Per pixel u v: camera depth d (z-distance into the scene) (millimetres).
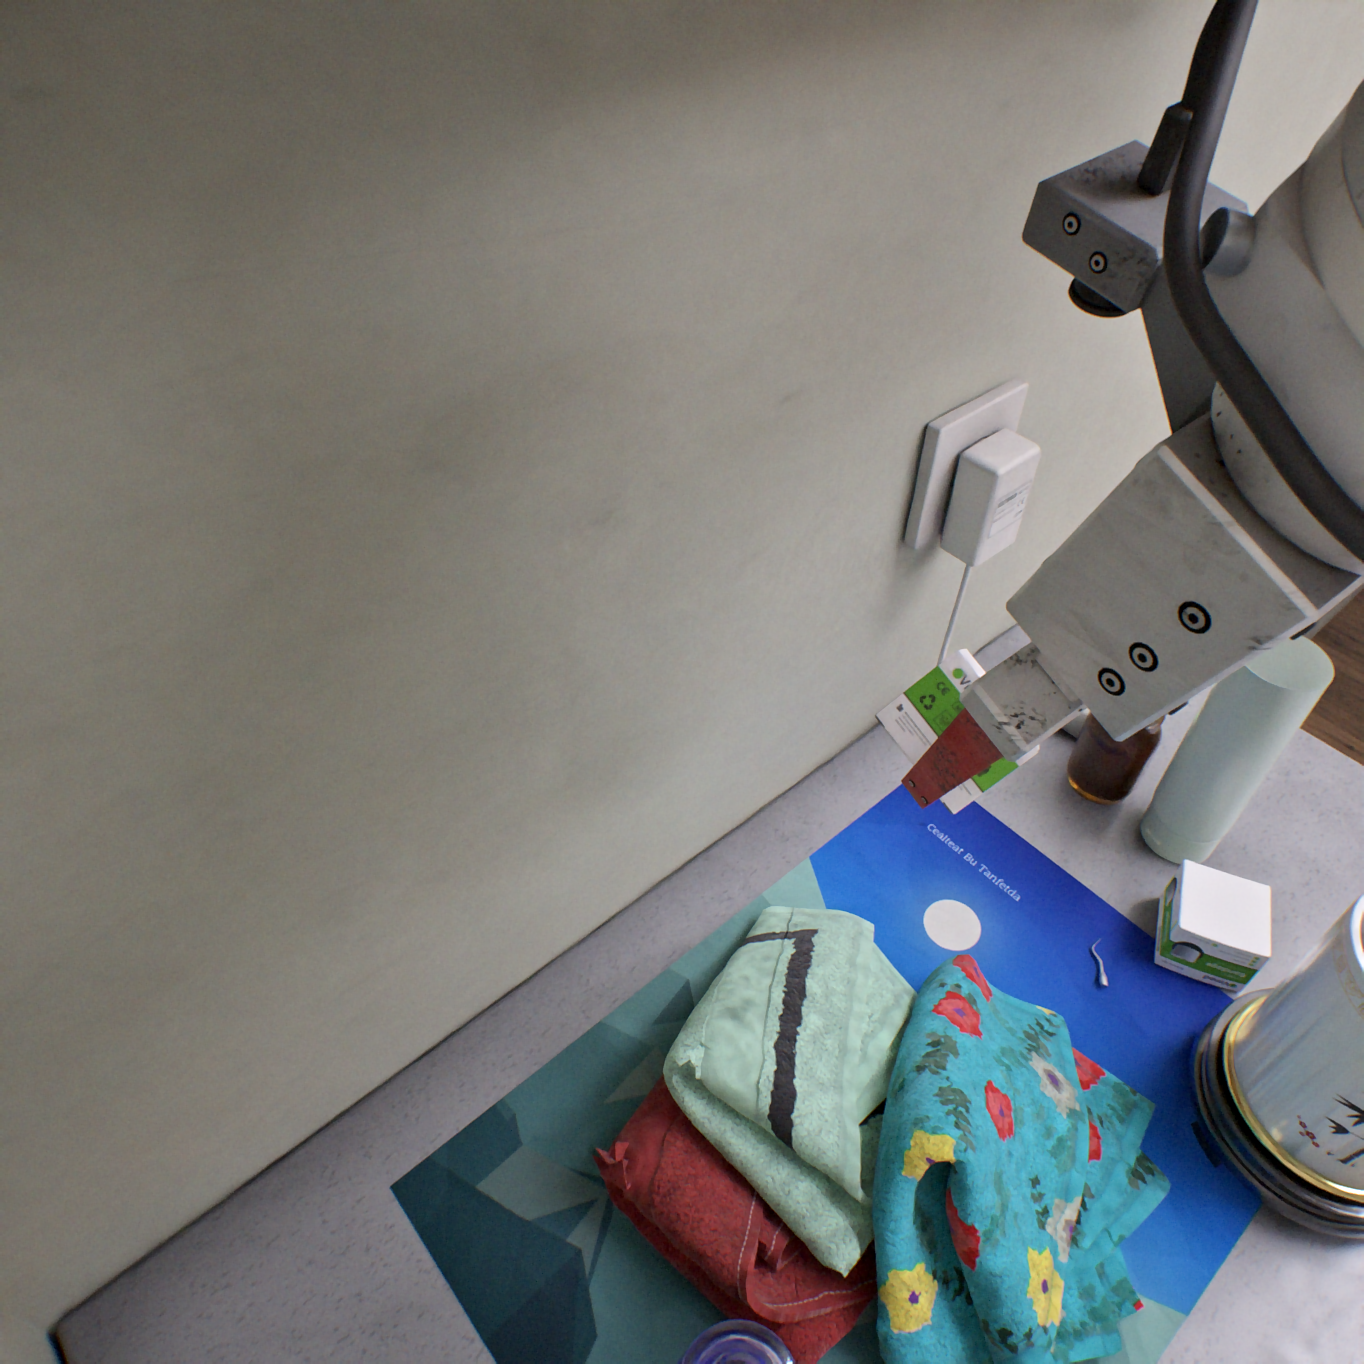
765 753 628
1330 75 637
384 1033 509
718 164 345
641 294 354
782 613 546
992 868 634
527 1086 530
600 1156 506
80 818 318
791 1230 456
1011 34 410
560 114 295
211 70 231
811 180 379
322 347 286
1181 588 226
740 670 549
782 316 411
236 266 258
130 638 295
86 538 270
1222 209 176
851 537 551
